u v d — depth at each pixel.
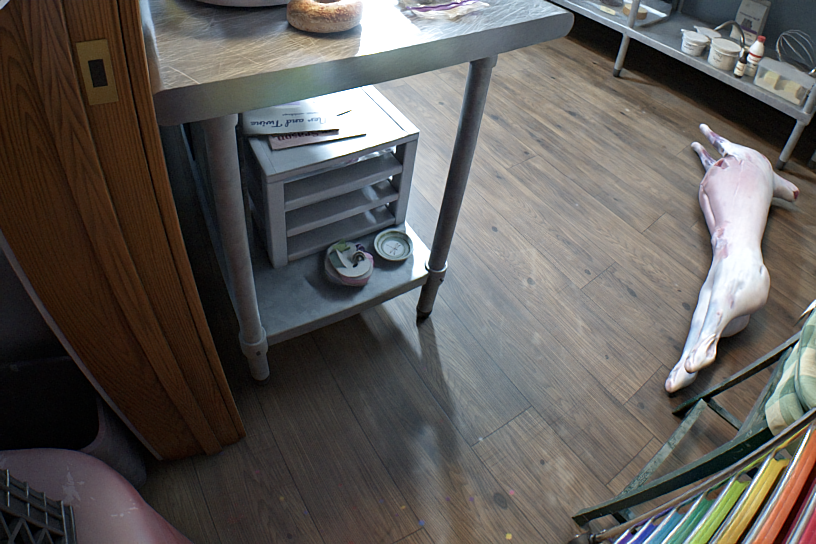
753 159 1.282
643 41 2.087
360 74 0.505
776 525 0.140
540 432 0.702
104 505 0.243
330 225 1.019
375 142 0.931
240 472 0.616
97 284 0.409
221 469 0.616
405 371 0.871
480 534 0.502
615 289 1.058
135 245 0.416
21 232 0.350
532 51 2.551
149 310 0.441
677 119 1.879
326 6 0.535
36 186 0.346
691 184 1.450
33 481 0.239
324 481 0.616
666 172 1.530
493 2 0.678
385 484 0.614
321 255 0.966
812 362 0.299
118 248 0.395
